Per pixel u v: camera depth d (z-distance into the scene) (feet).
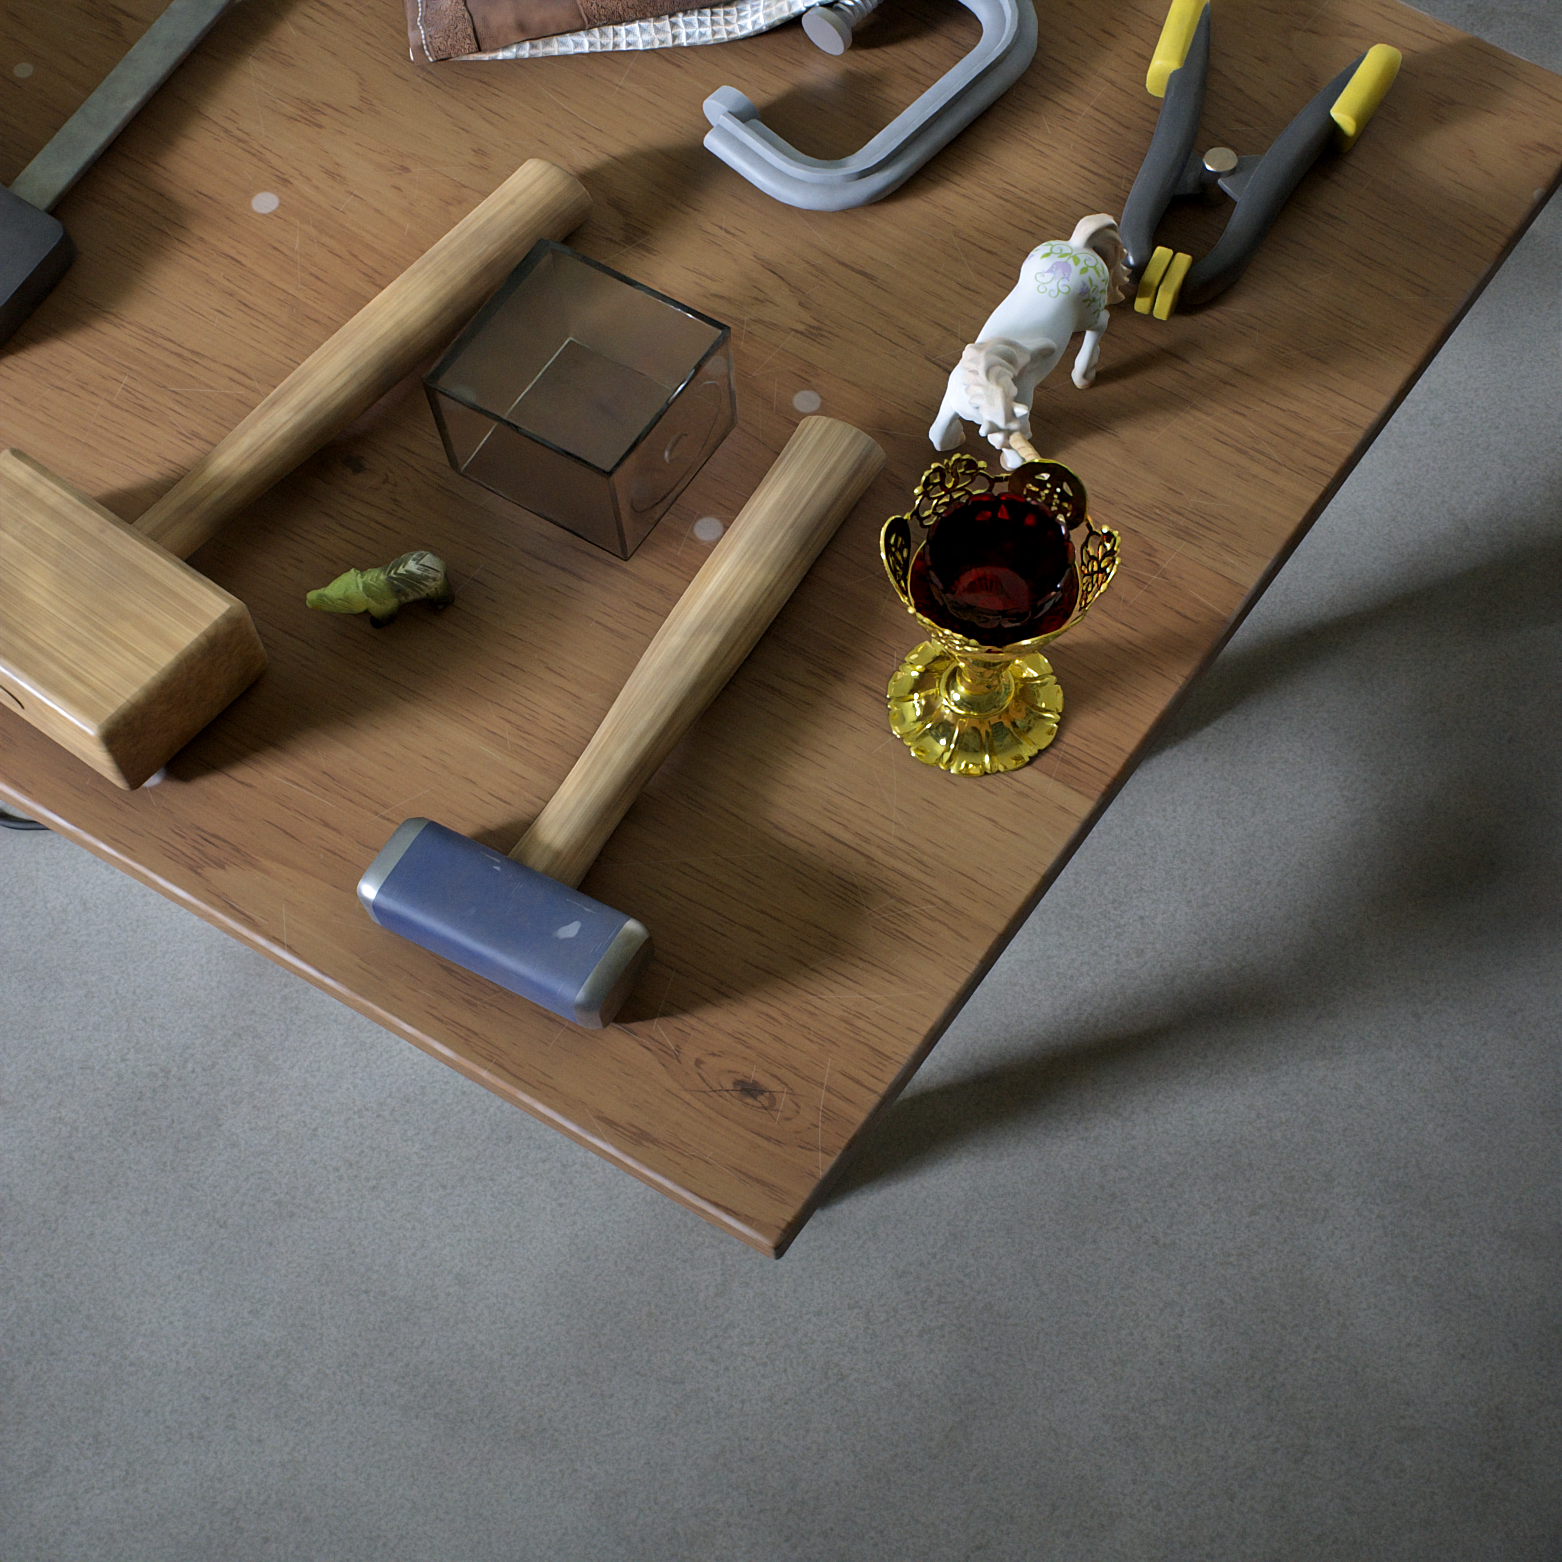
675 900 2.947
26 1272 5.202
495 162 3.318
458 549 3.115
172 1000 5.408
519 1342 5.137
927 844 2.968
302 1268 5.197
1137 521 3.117
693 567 3.102
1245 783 5.555
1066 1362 5.109
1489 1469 5.022
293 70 3.375
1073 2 3.399
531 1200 5.242
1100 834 5.517
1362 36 3.373
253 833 2.983
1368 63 3.265
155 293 3.253
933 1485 5.025
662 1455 5.053
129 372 3.211
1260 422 3.164
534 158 3.320
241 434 3.053
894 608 3.078
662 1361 5.120
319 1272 5.194
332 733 3.028
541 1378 5.111
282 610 3.088
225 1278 5.192
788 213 3.284
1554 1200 5.214
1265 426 3.162
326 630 3.077
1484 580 5.725
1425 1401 5.072
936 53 3.372
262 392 3.198
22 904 5.491
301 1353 5.135
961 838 2.970
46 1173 5.276
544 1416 5.083
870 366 3.200
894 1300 5.158
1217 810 5.533
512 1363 5.122
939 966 2.913
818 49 3.376
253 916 2.946
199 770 3.013
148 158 3.328
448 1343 5.138
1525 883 5.463
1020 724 3.000
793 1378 5.104
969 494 2.669
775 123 3.335
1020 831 2.972
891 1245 5.199
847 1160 2.889
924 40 3.379
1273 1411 5.068
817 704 3.034
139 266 3.268
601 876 2.958
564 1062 2.878
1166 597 3.079
